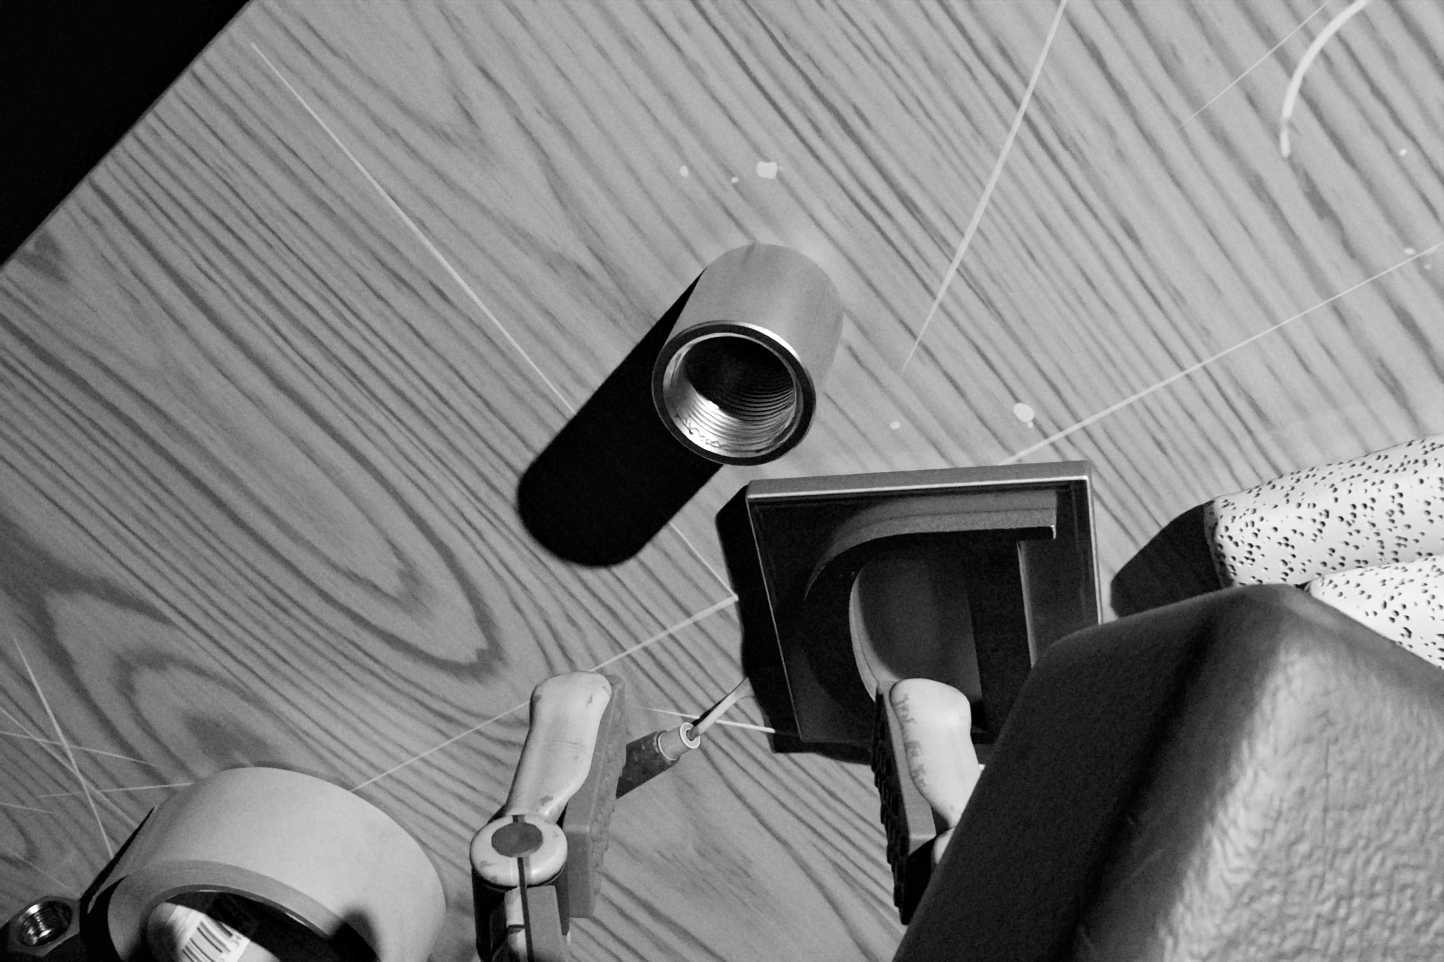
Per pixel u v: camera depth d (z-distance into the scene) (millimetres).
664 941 532
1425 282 338
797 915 508
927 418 387
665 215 370
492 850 176
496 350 404
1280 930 52
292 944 571
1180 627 59
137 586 487
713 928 521
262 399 432
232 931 561
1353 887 53
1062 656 71
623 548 434
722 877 505
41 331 435
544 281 389
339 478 442
